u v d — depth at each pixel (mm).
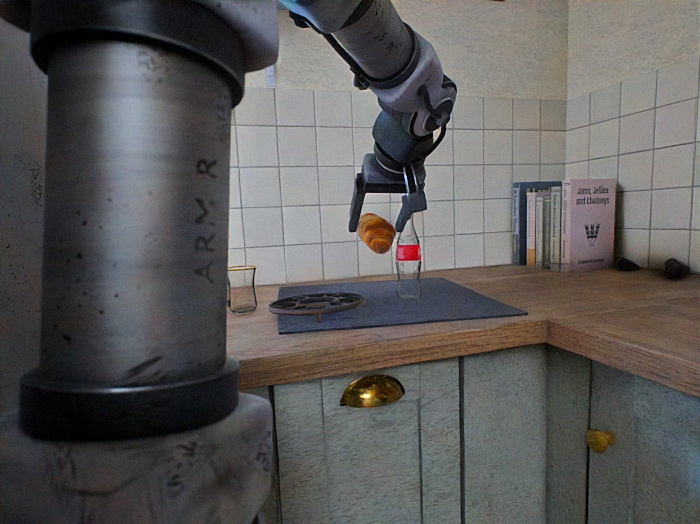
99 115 140
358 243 1229
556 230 1175
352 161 1197
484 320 694
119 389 135
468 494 734
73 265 140
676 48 1063
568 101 1379
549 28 1346
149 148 144
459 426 730
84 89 141
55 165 145
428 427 692
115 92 141
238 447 161
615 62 1221
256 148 1118
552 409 750
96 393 133
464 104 1279
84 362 139
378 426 674
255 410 173
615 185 1244
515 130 1343
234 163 1106
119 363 140
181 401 144
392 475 691
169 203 147
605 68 1253
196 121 154
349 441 662
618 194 1237
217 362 166
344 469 665
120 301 140
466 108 1283
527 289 942
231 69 162
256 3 169
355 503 677
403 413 685
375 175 575
